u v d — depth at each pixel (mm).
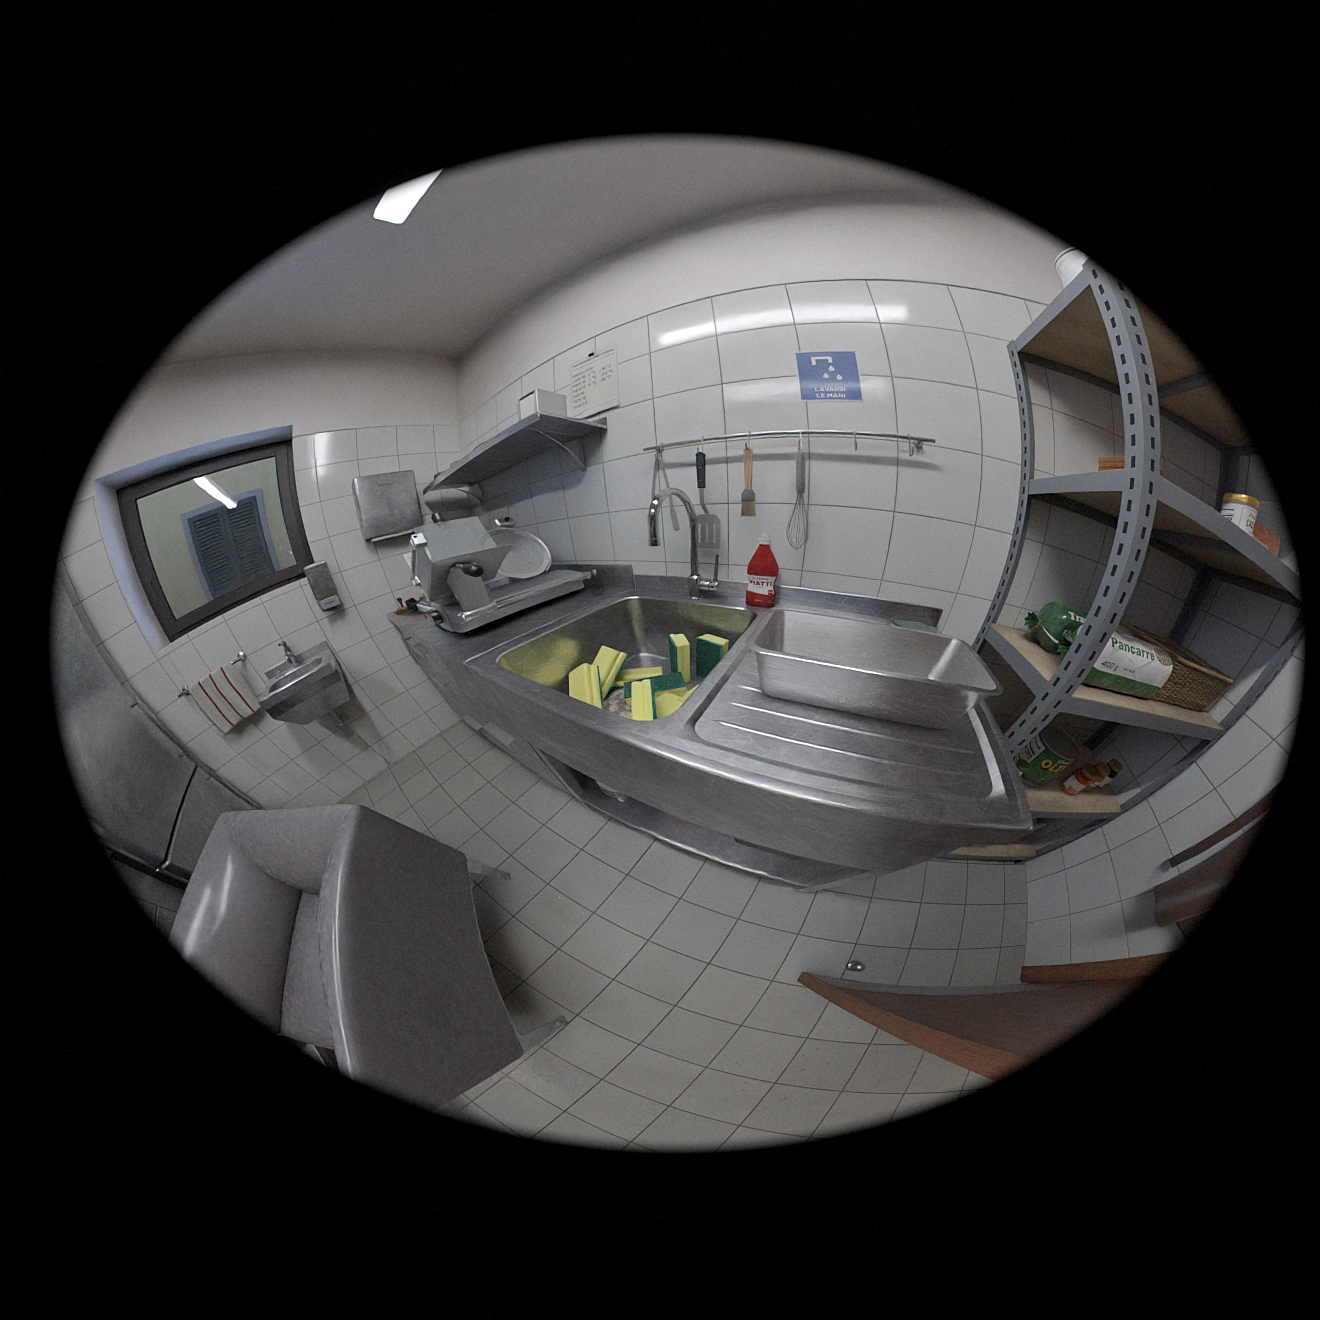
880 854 227
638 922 506
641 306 314
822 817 218
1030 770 355
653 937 452
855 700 303
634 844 802
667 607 811
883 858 230
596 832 846
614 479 749
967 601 484
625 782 414
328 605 662
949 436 305
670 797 364
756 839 337
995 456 271
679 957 380
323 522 570
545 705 364
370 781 881
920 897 413
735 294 227
